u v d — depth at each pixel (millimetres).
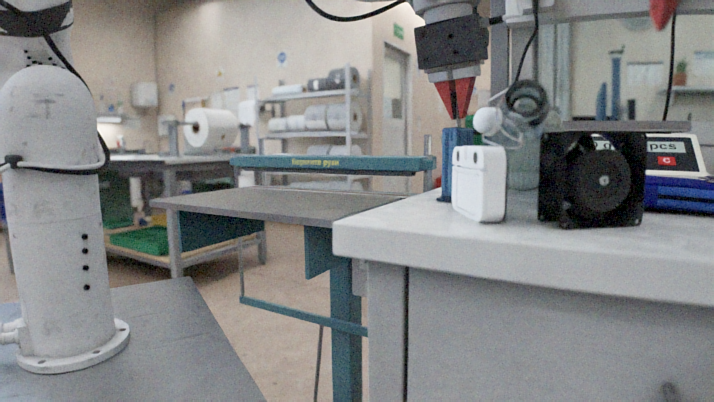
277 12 4691
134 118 5749
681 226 313
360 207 620
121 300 562
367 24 4122
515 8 851
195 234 755
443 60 440
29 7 333
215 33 5257
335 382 995
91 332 396
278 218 571
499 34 900
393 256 332
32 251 358
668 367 262
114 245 2713
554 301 299
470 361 340
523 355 316
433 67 452
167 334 462
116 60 5425
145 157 2451
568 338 297
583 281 261
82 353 388
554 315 300
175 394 345
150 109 5972
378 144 4385
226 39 5165
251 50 4966
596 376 288
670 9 181
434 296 350
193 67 5554
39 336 370
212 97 5420
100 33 5176
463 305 337
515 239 286
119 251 2687
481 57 430
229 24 5108
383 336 382
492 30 907
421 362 364
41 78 341
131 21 5561
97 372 372
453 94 463
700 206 347
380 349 385
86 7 4960
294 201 694
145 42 5797
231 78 5197
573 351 296
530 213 389
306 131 4304
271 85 4868
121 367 385
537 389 313
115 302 554
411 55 5065
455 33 424
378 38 4246
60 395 329
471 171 360
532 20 838
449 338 347
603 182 312
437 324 352
